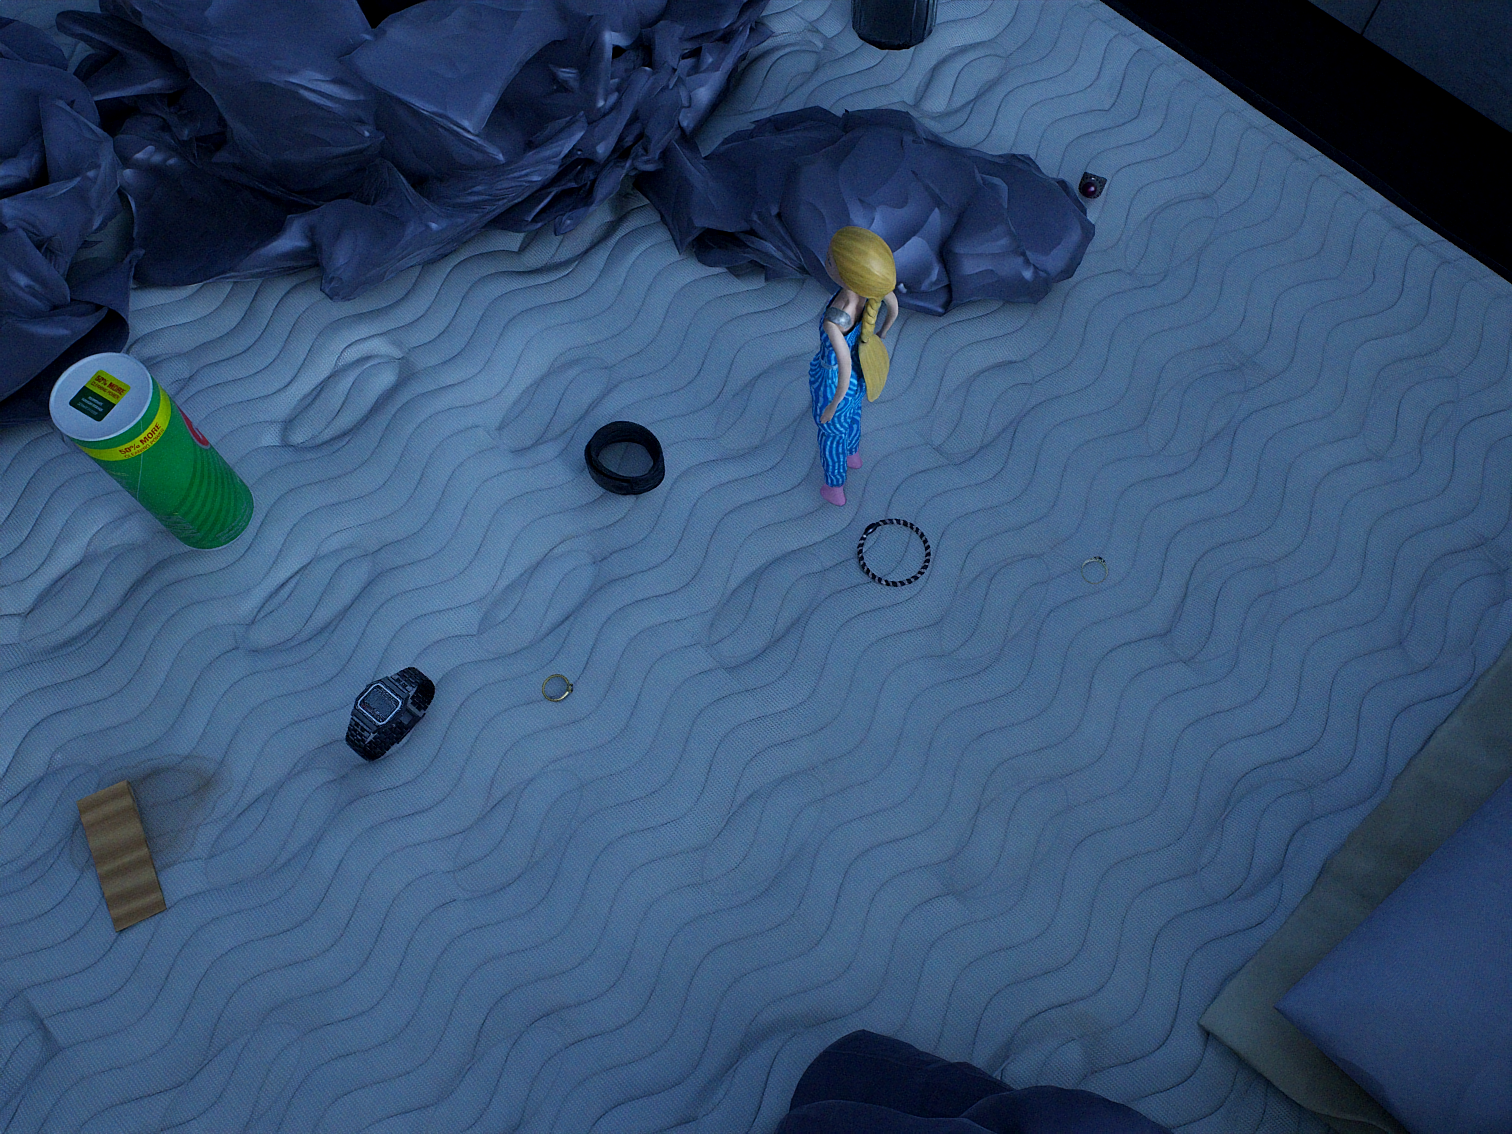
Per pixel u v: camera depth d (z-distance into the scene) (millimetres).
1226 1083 824
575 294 1062
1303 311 1052
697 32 1078
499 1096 824
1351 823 888
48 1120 814
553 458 1002
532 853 886
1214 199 1109
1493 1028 710
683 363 1034
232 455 1004
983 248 1003
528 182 1036
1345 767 900
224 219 1075
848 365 789
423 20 1020
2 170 942
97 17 1067
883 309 1056
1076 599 953
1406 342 1044
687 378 1028
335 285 1011
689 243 1079
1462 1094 715
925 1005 840
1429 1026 725
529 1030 845
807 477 993
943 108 1151
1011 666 935
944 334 1045
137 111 1105
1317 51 2143
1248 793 904
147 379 823
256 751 911
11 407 1006
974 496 987
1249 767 903
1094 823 889
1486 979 721
